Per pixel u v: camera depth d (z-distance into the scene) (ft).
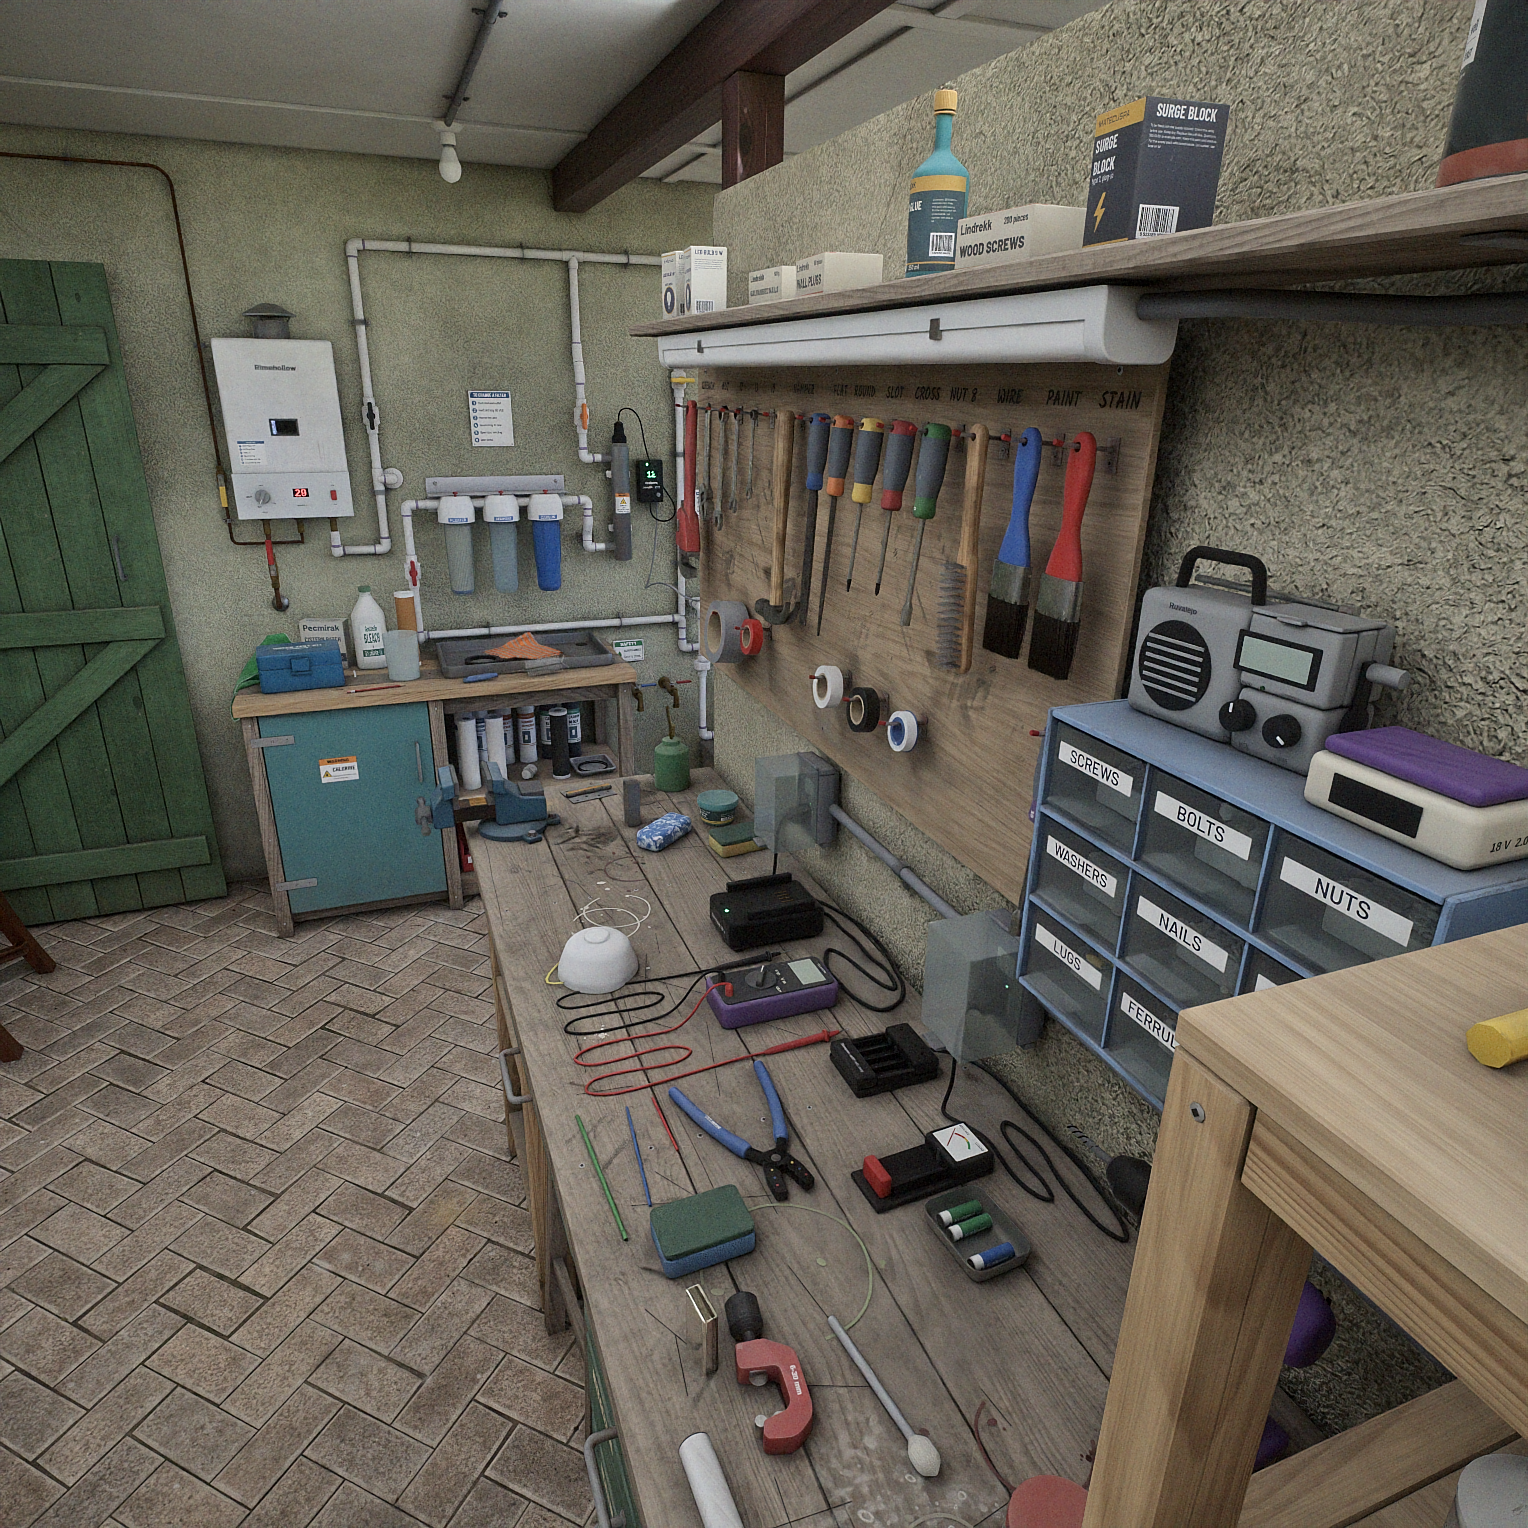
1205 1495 1.502
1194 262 2.069
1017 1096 4.127
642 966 4.936
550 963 4.948
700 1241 3.228
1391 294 2.135
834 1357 2.976
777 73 5.761
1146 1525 1.478
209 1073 8.657
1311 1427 2.796
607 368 11.445
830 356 3.806
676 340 5.486
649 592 12.524
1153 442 2.841
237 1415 5.825
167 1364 6.105
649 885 5.727
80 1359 6.132
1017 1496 2.338
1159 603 2.624
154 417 10.067
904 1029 4.311
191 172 9.513
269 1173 7.570
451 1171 7.634
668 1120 3.921
